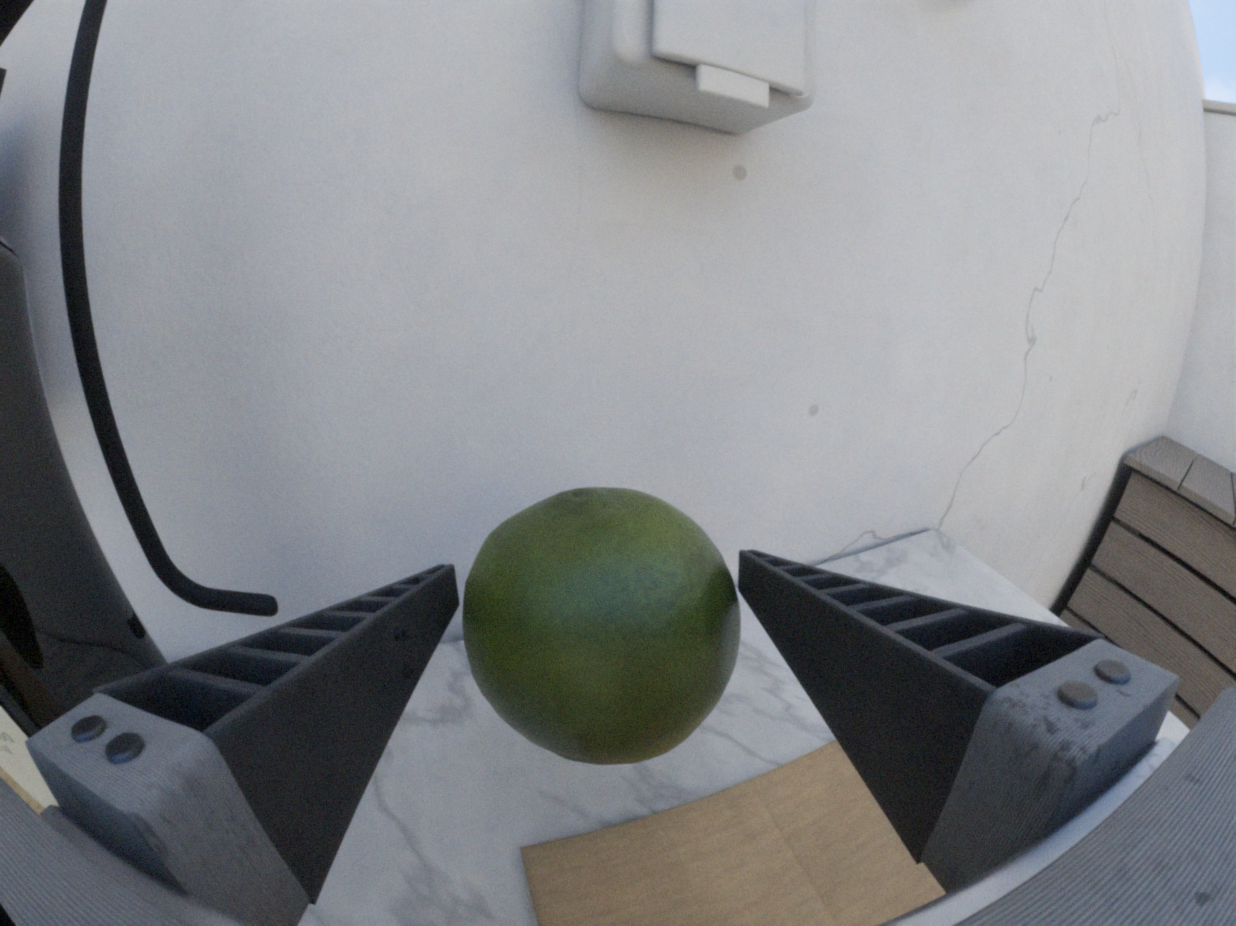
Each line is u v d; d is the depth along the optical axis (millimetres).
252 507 141
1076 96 179
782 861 106
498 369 157
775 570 86
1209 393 627
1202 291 578
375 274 126
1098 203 240
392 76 96
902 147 165
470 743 147
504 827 118
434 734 148
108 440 73
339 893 82
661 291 164
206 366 113
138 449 110
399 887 90
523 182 130
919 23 132
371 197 114
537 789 133
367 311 131
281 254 110
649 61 90
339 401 140
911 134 163
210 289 103
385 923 78
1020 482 359
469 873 100
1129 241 291
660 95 110
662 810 128
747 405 201
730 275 170
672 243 157
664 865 107
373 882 89
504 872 103
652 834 117
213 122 77
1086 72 169
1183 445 707
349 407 142
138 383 101
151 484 117
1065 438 375
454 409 157
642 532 90
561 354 162
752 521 235
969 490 316
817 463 233
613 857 109
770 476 225
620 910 93
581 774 140
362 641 55
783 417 211
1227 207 391
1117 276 302
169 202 82
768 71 93
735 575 249
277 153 94
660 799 132
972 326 235
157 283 92
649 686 78
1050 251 237
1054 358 296
